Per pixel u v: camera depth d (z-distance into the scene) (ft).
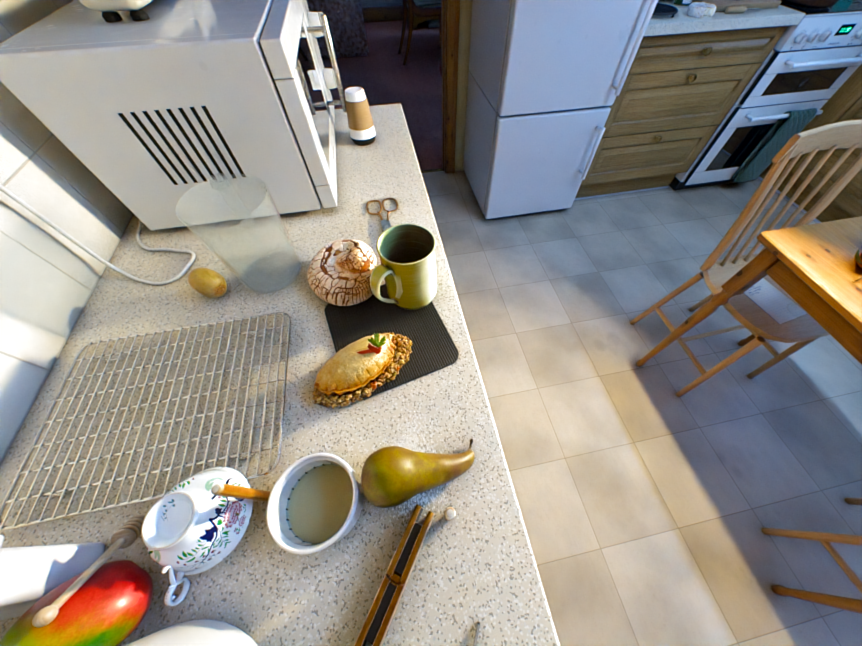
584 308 5.327
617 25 4.114
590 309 5.315
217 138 1.571
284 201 1.918
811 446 4.084
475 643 0.921
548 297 5.461
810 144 2.862
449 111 6.425
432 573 1.031
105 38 1.306
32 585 0.854
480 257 6.004
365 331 1.540
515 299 5.439
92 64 1.269
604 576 3.360
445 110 6.441
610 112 5.285
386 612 0.880
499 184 5.774
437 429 1.288
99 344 1.454
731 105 5.620
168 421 1.259
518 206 6.289
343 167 2.360
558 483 3.855
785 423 4.249
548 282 5.650
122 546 1.016
